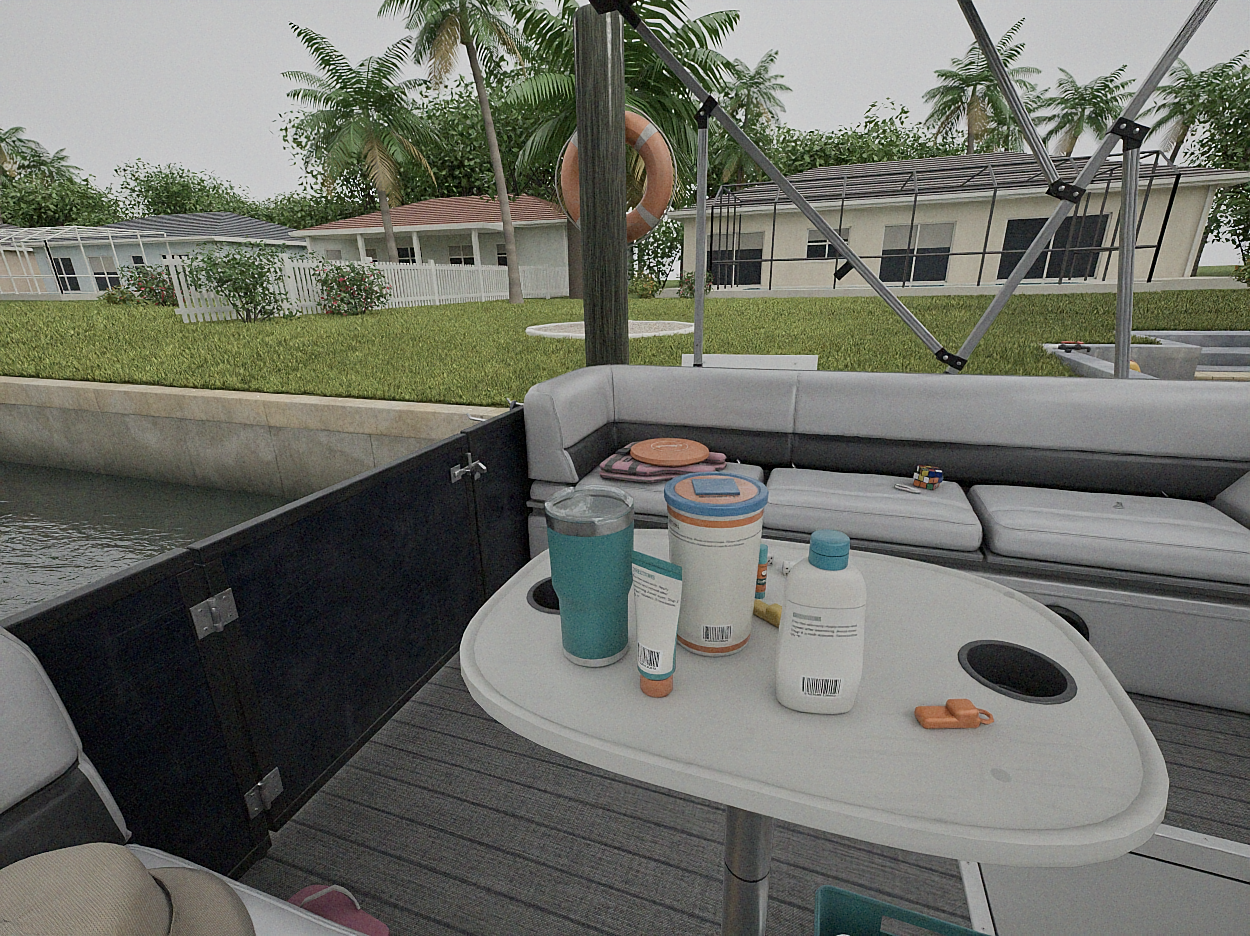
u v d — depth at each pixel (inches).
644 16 270.82
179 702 38.28
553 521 21.51
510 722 21.12
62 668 32.22
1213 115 1184.26
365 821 48.52
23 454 277.67
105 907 19.76
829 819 17.06
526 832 47.19
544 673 23.21
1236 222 1019.99
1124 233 68.20
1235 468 65.40
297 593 46.09
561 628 23.96
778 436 80.92
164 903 21.89
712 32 284.60
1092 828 16.32
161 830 38.08
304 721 47.97
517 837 46.79
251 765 44.48
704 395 83.51
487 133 596.30
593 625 22.69
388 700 57.46
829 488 70.78
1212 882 42.87
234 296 394.11
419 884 43.43
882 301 534.16
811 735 19.84
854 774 18.30
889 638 24.95
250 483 233.38
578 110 97.66
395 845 46.42
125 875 20.96
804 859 44.66
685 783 18.42
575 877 43.63
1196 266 1223.59
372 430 204.08
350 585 51.28
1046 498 66.28
